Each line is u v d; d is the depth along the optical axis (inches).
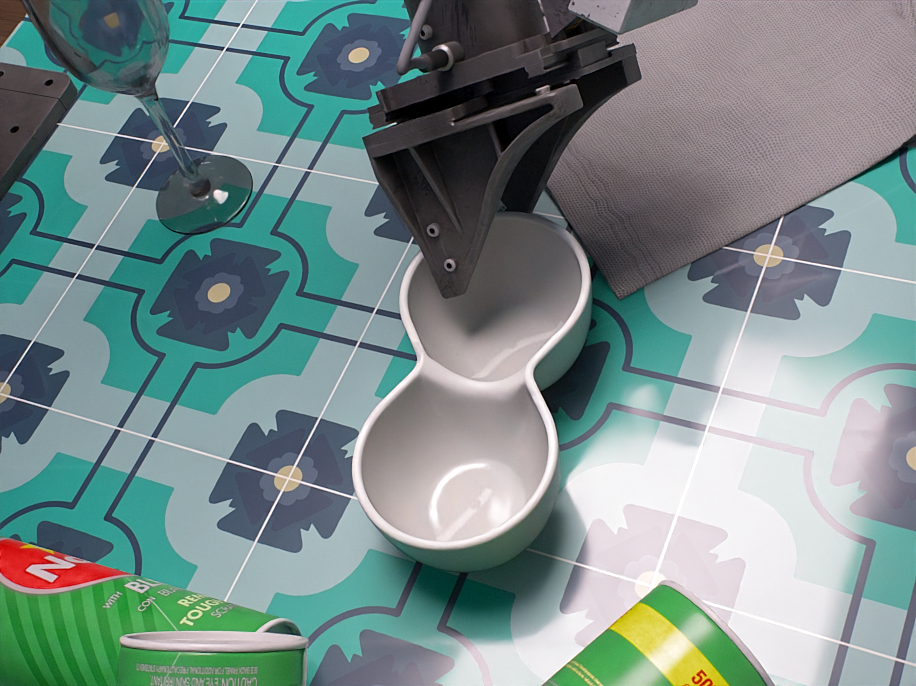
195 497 24.56
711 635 18.20
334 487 24.00
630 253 25.35
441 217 23.31
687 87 27.45
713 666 18.04
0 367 27.49
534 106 20.82
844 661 20.19
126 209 29.31
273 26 31.73
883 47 26.25
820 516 21.59
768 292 24.26
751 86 26.55
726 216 25.31
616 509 22.48
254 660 17.13
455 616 22.04
